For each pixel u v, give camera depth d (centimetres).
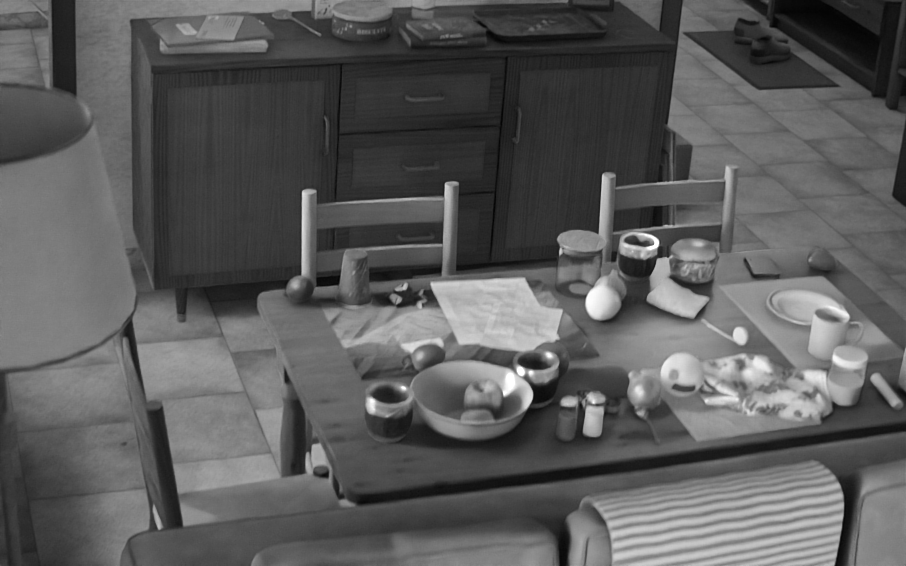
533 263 524.0
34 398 451.5
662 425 317.0
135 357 317.5
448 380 318.6
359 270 349.7
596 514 267.9
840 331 341.1
